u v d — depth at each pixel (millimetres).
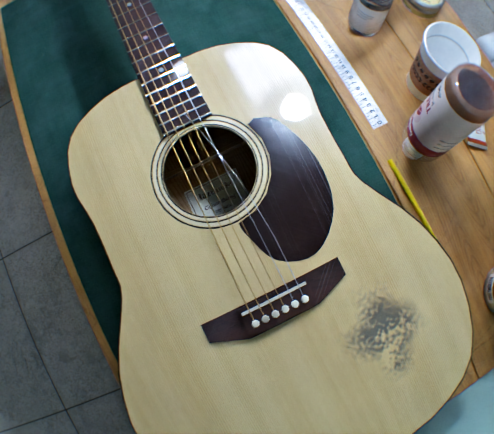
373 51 606
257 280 428
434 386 405
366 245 435
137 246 435
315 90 588
